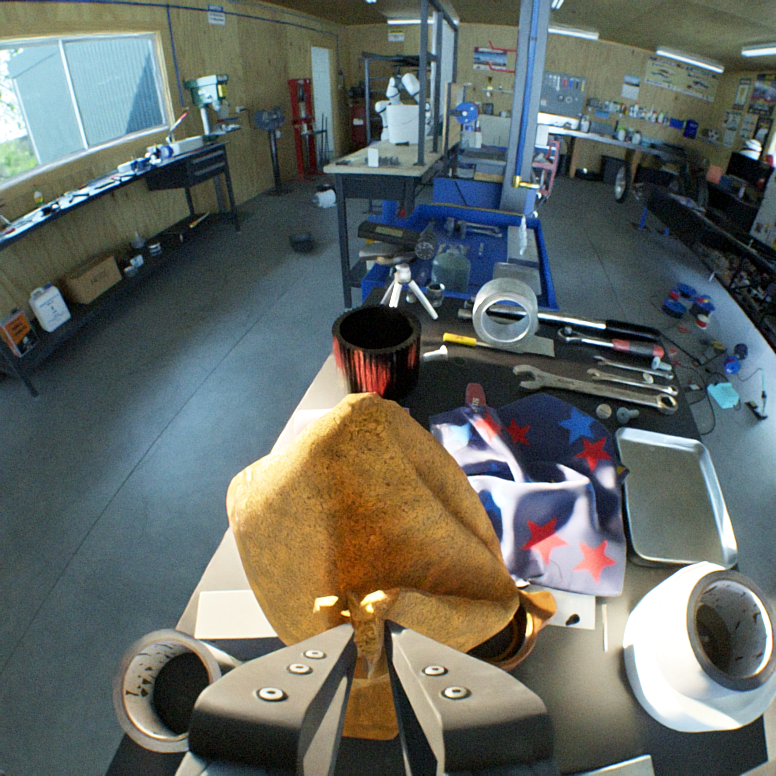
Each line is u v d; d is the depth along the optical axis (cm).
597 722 23.6
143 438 161.1
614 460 39.9
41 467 144.6
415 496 14.9
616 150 573.4
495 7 371.2
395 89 261.8
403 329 55.0
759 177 358.7
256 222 376.3
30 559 110.8
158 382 190.0
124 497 137.2
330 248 313.7
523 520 36.9
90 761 65.6
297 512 16.0
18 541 115.4
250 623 22.9
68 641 91.5
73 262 237.1
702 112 465.4
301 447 15.4
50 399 179.8
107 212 255.6
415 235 56.0
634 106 507.9
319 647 8.6
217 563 35.5
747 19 183.6
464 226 119.6
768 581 101.8
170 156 254.5
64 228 220.6
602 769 19.8
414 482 14.7
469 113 148.0
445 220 135.7
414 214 129.0
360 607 11.1
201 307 246.8
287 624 17.9
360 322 55.3
